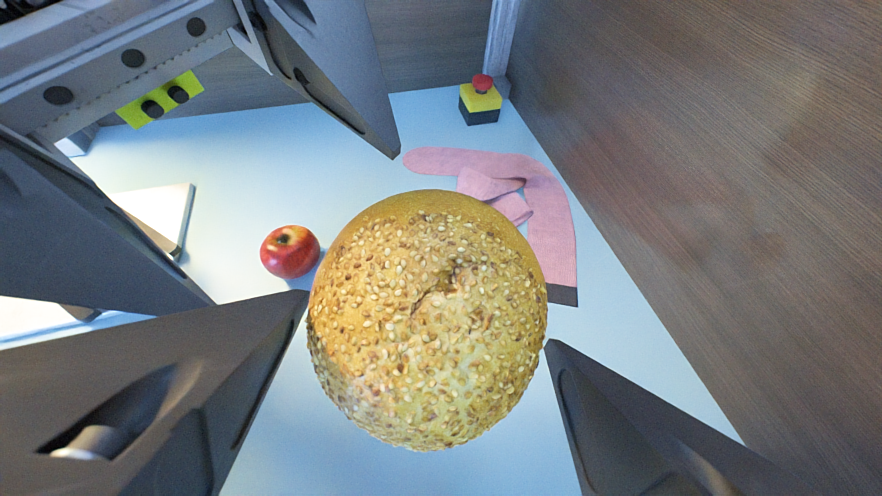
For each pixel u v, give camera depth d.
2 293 0.062
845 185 0.233
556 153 0.575
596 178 0.487
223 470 0.058
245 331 0.064
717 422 0.358
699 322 0.369
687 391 0.376
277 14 0.088
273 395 0.354
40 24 0.077
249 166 0.554
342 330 0.075
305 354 0.380
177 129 0.602
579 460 0.079
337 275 0.079
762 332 0.307
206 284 0.426
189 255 0.450
